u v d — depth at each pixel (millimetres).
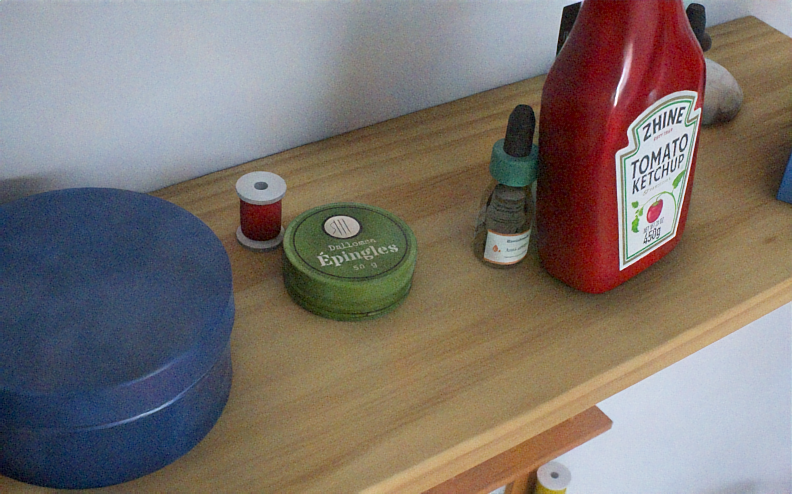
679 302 530
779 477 1483
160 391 398
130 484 417
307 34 568
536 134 637
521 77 686
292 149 604
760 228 583
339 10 571
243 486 422
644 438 1118
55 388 380
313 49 576
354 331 496
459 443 449
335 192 576
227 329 429
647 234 517
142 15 504
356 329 497
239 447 437
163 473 423
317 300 496
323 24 571
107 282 426
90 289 422
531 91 675
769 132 662
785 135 662
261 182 526
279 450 438
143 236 450
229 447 437
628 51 457
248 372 470
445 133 629
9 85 483
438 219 565
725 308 529
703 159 632
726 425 1239
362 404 461
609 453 1088
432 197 580
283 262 505
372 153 607
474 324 506
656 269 548
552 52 689
